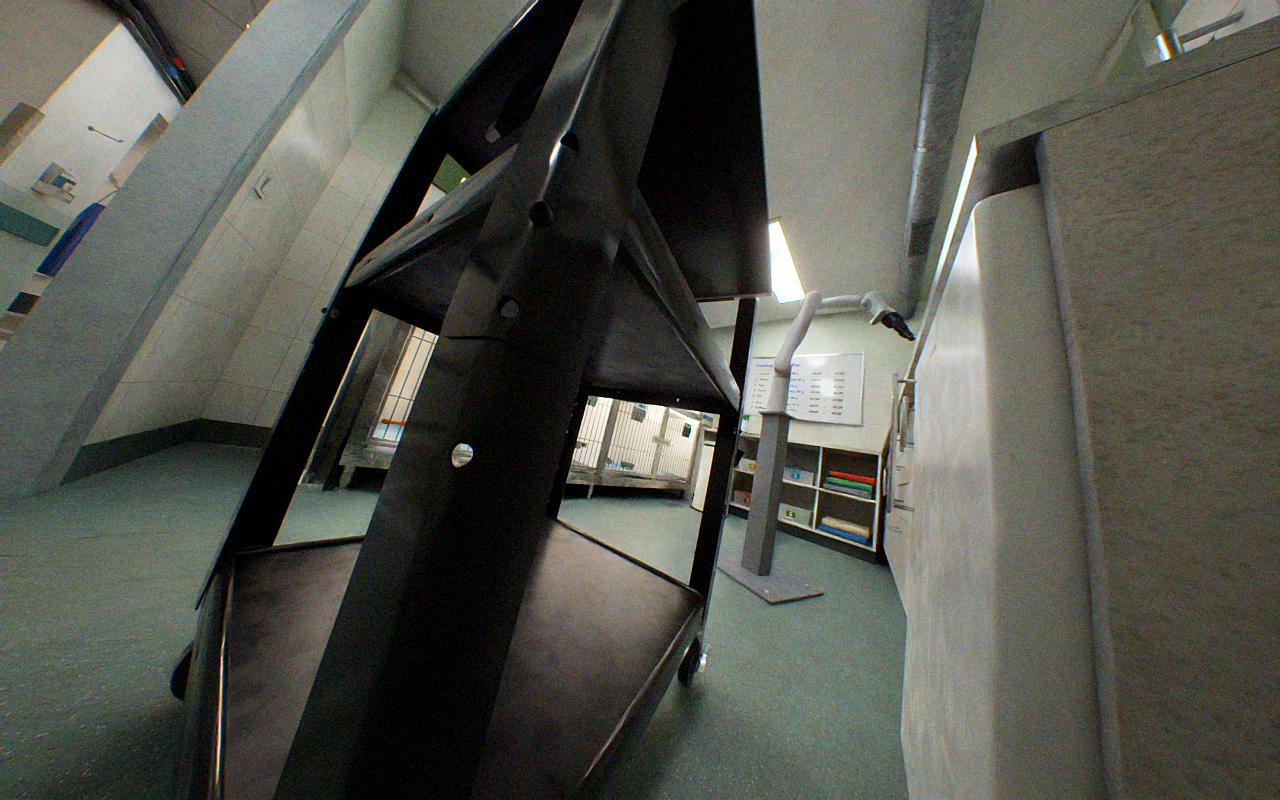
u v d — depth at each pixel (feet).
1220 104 0.559
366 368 5.136
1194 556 0.451
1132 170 0.620
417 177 1.664
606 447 6.820
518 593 0.403
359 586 0.341
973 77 3.665
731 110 1.060
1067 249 0.659
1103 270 0.611
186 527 2.047
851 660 2.470
